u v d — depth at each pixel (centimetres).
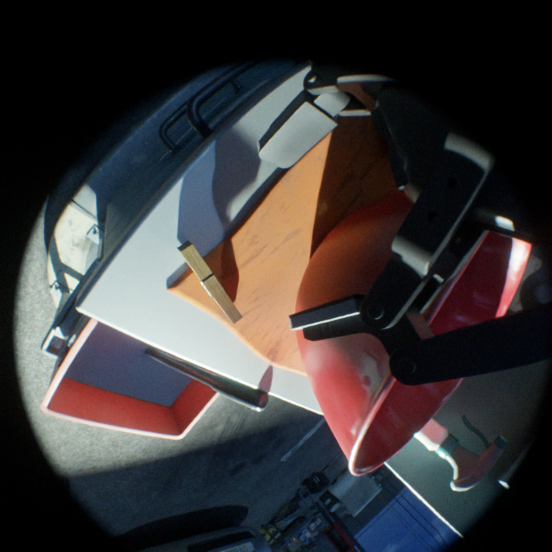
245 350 25.5
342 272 15.0
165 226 15.4
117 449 133.6
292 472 326.4
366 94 7.4
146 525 192.5
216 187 15.9
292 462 305.4
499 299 25.9
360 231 15.4
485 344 5.3
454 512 32.6
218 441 188.3
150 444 147.5
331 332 9.4
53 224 69.4
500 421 34.9
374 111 6.8
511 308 40.6
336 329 9.2
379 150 21.9
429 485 36.6
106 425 44.5
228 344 23.7
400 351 6.9
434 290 7.7
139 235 14.7
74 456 117.1
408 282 6.6
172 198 14.7
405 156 6.3
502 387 36.8
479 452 34.7
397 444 25.9
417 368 6.6
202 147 14.4
